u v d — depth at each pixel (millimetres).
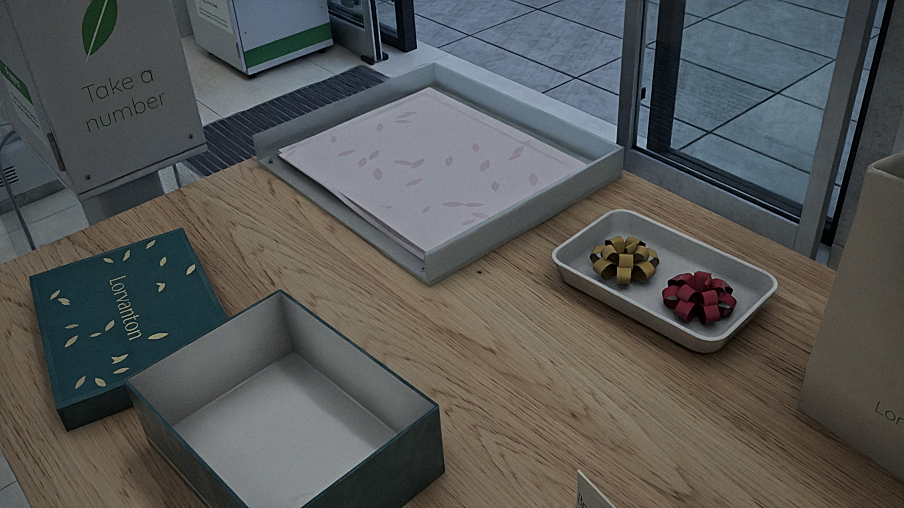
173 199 993
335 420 695
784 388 701
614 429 676
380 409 682
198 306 785
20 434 705
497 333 775
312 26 3400
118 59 988
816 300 787
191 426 698
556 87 3146
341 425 690
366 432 683
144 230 943
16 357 783
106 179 1044
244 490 642
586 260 847
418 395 619
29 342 799
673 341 754
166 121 1064
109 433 701
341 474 650
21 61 948
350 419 695
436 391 721
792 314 774
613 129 2860
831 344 627
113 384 708
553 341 763
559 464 651
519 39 3519
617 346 753
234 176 1027
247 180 1018
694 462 645
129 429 703
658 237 851
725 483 628
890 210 547
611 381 719
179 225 948
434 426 612
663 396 702
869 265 576
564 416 690
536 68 3286
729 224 892
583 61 3312
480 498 630
